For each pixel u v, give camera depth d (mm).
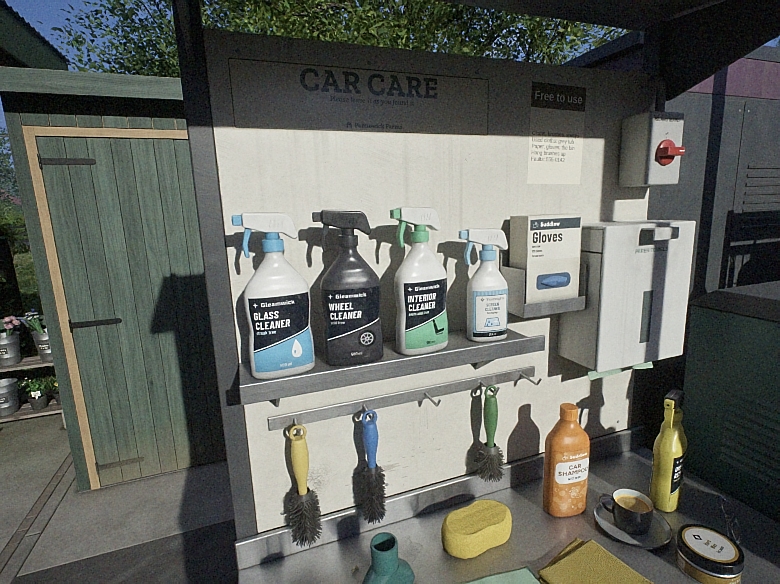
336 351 725
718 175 1405
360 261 717
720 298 1001
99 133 2190
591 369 993
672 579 774
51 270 2215
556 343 1032
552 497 928
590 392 1101
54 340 2274
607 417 1140
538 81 894
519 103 886
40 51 2850
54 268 2218
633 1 888
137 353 2424
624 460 1131
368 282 718
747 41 843
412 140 817
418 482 956
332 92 750
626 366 947
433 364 735
